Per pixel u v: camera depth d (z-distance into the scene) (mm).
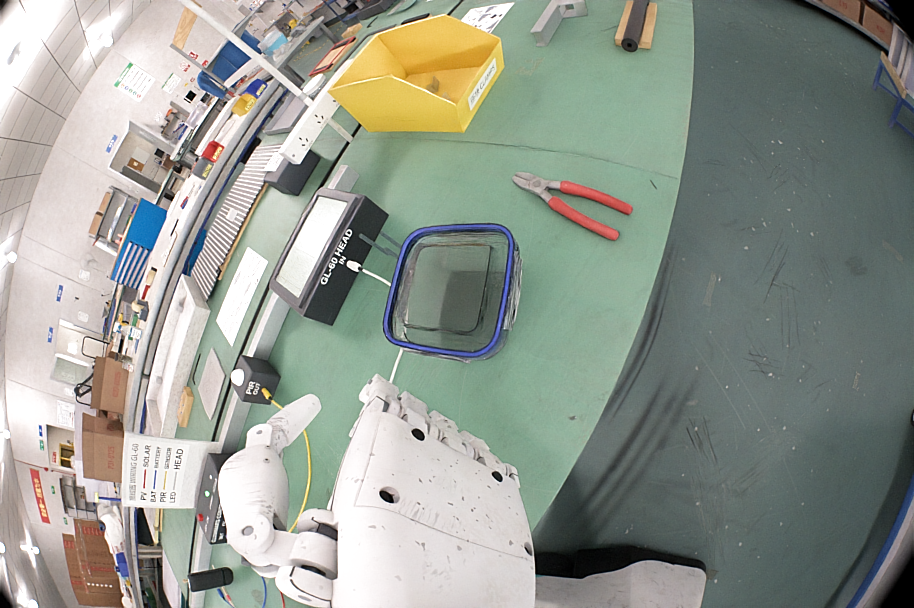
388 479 85
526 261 411
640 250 342
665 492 770
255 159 1009
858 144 506
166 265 1678
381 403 123
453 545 75
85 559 2016
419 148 582
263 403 556
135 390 1626
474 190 486
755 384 719
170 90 4320
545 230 410
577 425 322
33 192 2370
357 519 71
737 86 945
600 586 567
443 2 825
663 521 735
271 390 564
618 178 379
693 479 737
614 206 363
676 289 952
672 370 888
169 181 3261
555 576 664
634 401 923
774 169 810
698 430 784
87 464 1237
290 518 468
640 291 330
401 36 567
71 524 3286
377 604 50
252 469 90
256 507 75
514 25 594
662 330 942
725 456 705
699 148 1012
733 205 896
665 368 902
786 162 778
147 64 3572
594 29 478
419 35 548
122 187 4315
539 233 413
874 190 457
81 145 3113
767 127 842
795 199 742
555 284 383
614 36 450
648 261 334
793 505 485
